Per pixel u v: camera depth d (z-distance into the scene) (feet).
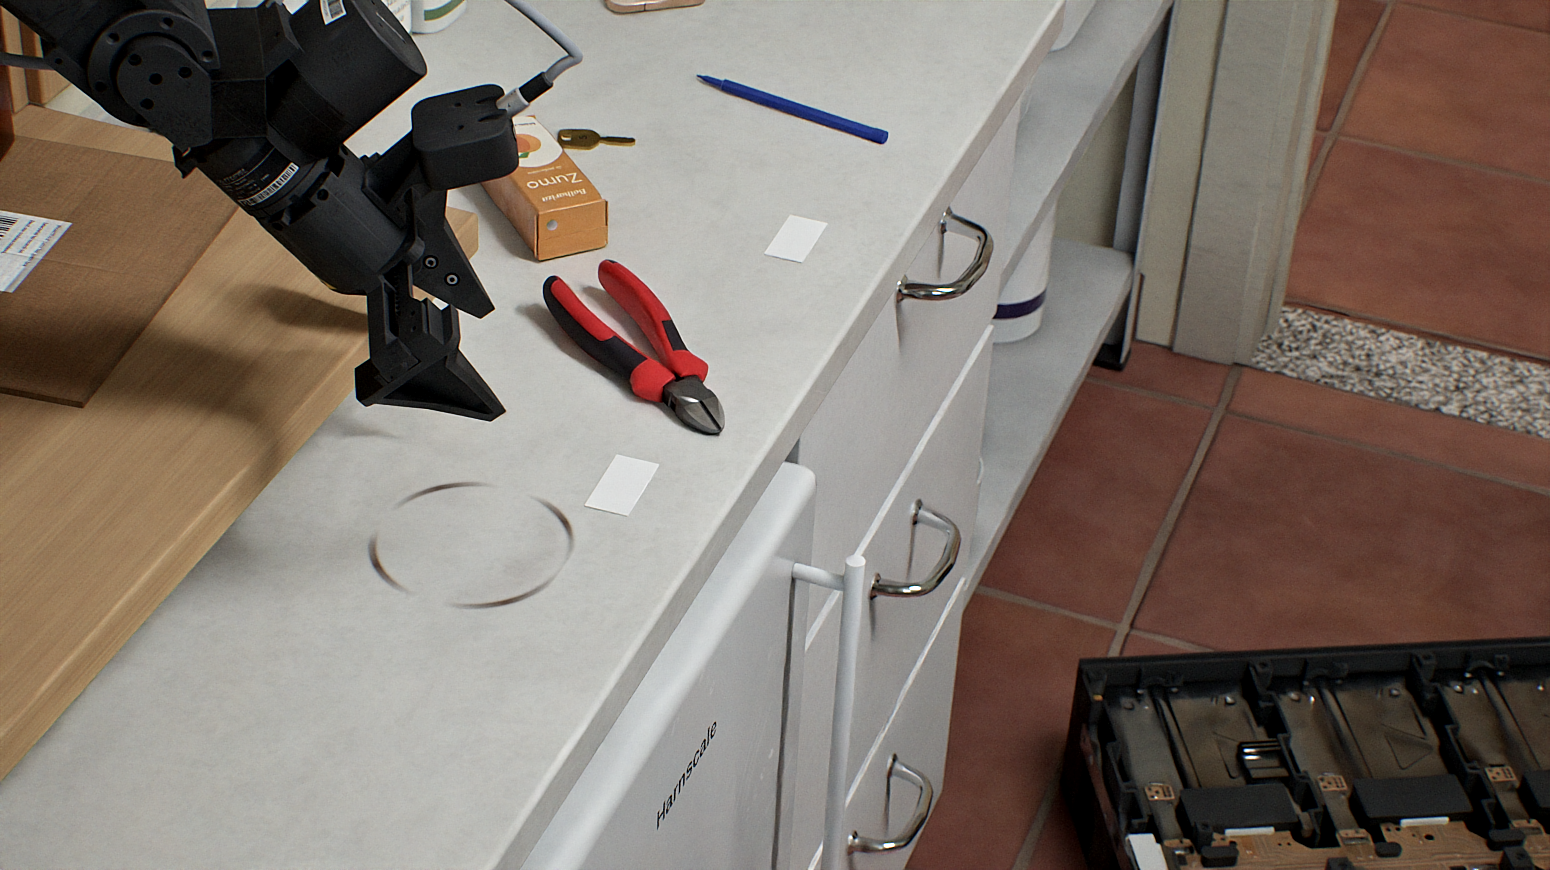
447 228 4.810
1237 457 10.216
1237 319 10.565
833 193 5.858
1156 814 8.006
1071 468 10.116
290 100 4.309
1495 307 11.114
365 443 5.075
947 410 6.930
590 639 4.659
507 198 5.660
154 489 4.550
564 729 4.477
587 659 4.618
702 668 5.085
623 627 4.688
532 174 5.633
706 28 6.428
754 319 5.459
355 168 4.476
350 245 4.481
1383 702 8.454
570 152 5.947
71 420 4.693
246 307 4.991
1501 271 11.336
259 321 4.957
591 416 5.174
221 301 5.003
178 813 4.284
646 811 4.962
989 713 9.016
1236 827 7.945
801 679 5.828
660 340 5.288
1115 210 10.543
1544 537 9.905
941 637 7.589
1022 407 9.610
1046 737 8.935
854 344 5.536
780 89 6.210
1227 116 10.119
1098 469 10.118
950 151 6.021
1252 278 10.487
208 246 5.144
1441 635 9.437
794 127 6.076
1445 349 10.848
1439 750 8.290
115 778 4.341
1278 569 9.690
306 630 4.646
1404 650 8.550
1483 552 9.819
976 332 7.029
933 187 5.896
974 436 7.334
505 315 5.433
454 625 4.673
